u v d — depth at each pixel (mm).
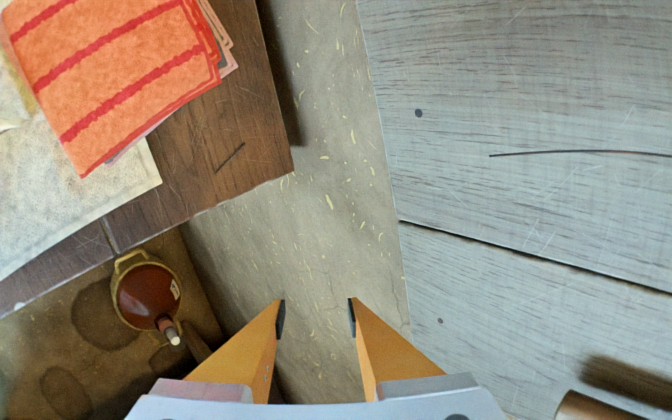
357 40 289
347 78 318
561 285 211
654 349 161
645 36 114
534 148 193
